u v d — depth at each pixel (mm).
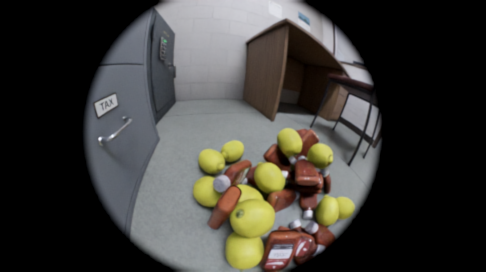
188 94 1078
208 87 1098
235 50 927
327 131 689
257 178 234
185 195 233
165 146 398
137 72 209
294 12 619
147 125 318
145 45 197
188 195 235
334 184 248
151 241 93
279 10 622
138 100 247
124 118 179
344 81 333
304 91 1289
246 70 1040
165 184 248
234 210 125
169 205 196
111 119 130
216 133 526
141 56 201
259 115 806
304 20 692
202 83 1055
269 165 238
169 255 81
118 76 128
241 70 1075
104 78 82
